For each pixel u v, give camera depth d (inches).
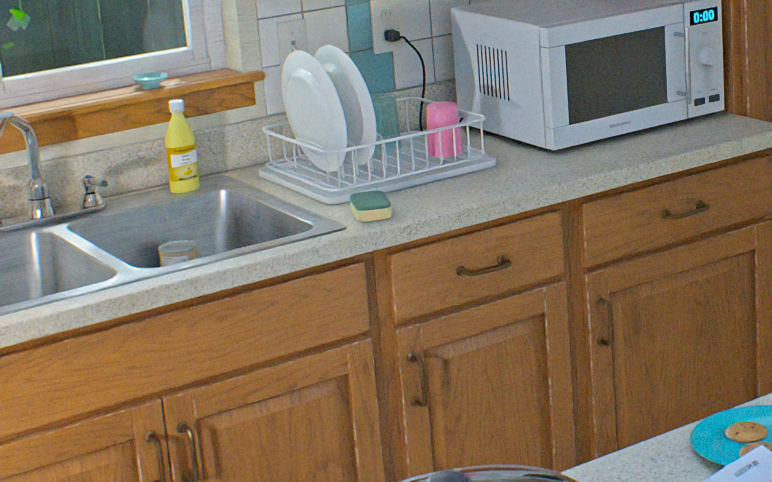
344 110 137.01
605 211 140.48
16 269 128.72
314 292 124.60
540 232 136.64
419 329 130.92
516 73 145.98
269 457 124.63
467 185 136.51
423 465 133.35
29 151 129.59
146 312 117.40
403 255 128.85
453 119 141.09
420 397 132.06
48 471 114.27
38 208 130.35
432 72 155.70
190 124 141.97
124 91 138.73
